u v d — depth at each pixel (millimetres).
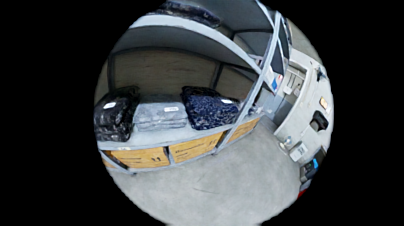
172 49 302
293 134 1057
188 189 363
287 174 520
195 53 400
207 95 414
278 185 392
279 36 260
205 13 59
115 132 87
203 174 529
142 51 193
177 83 494
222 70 629
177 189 328
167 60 344
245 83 936
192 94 366
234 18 183
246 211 186
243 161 753
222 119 380
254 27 204
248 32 295
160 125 265
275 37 158
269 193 326
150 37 98
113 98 100
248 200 308
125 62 145
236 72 701
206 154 616
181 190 333
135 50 147
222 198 343
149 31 58
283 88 1921
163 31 87
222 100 407
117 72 130
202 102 326
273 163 758
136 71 247
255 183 489
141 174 266
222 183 483
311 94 568
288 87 1678
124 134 129
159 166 356
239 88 933
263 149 1007
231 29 336
